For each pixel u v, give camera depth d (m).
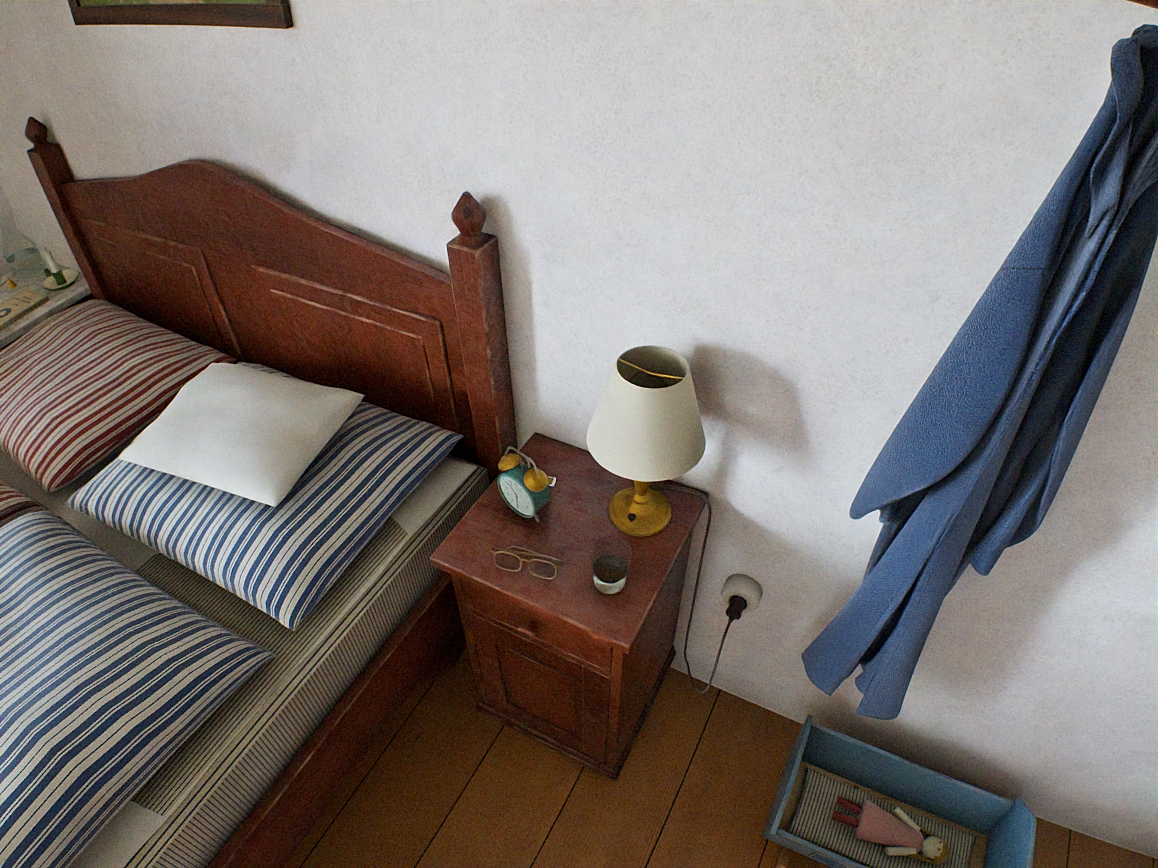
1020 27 0.689
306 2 1.089
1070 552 1.074
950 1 0.706
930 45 0.745
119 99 1.470
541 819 1.600
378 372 1.544
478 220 1.156
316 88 1.197
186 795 0.995
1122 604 1.083
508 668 1.482
